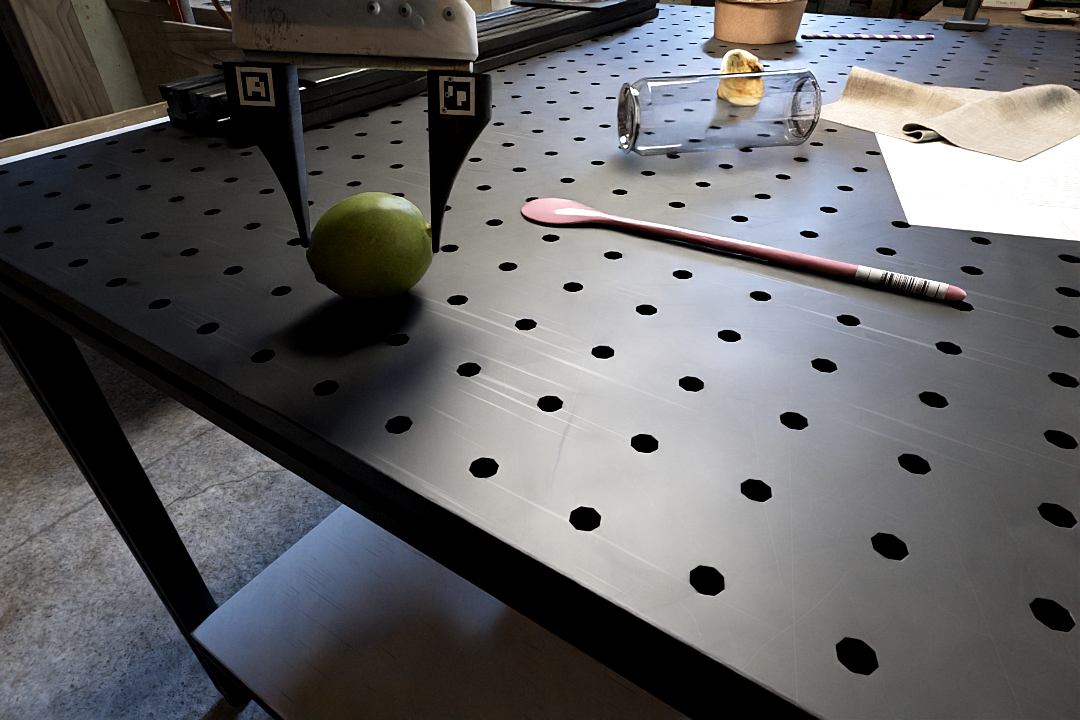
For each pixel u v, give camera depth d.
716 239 0.428
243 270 0.424
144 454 1.540
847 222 0.466
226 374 0.331
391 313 0.377
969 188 0.513
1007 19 1.770
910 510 0.251
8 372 1.821
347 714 0.811
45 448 1.564
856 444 0.281
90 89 1.765
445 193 0.353
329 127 0.692
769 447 0.281
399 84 0.765
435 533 0.306
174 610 0.881
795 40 1.022
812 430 0.289
